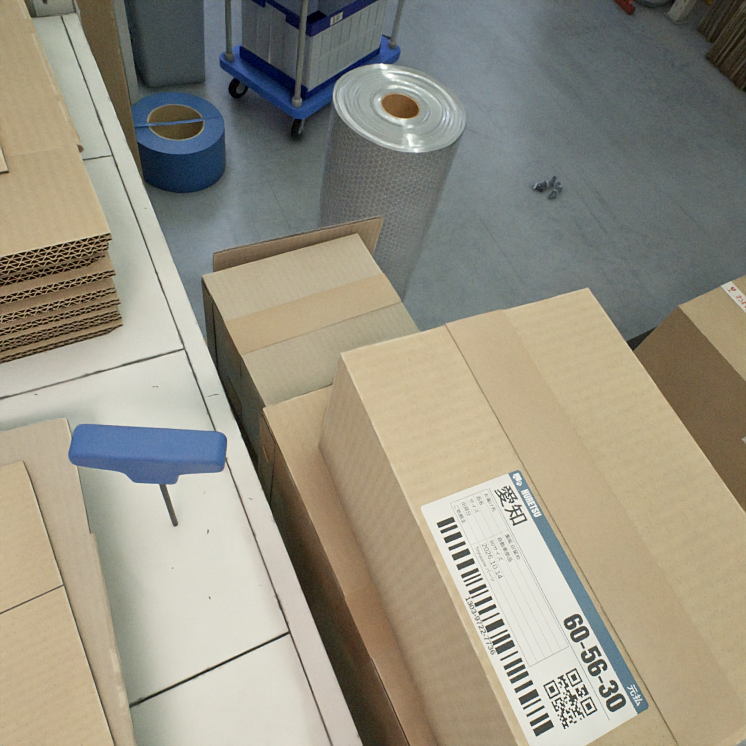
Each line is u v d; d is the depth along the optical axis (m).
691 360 1.768
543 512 0.393
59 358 0.561
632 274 2.648
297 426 0.569
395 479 0.390
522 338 0.464
